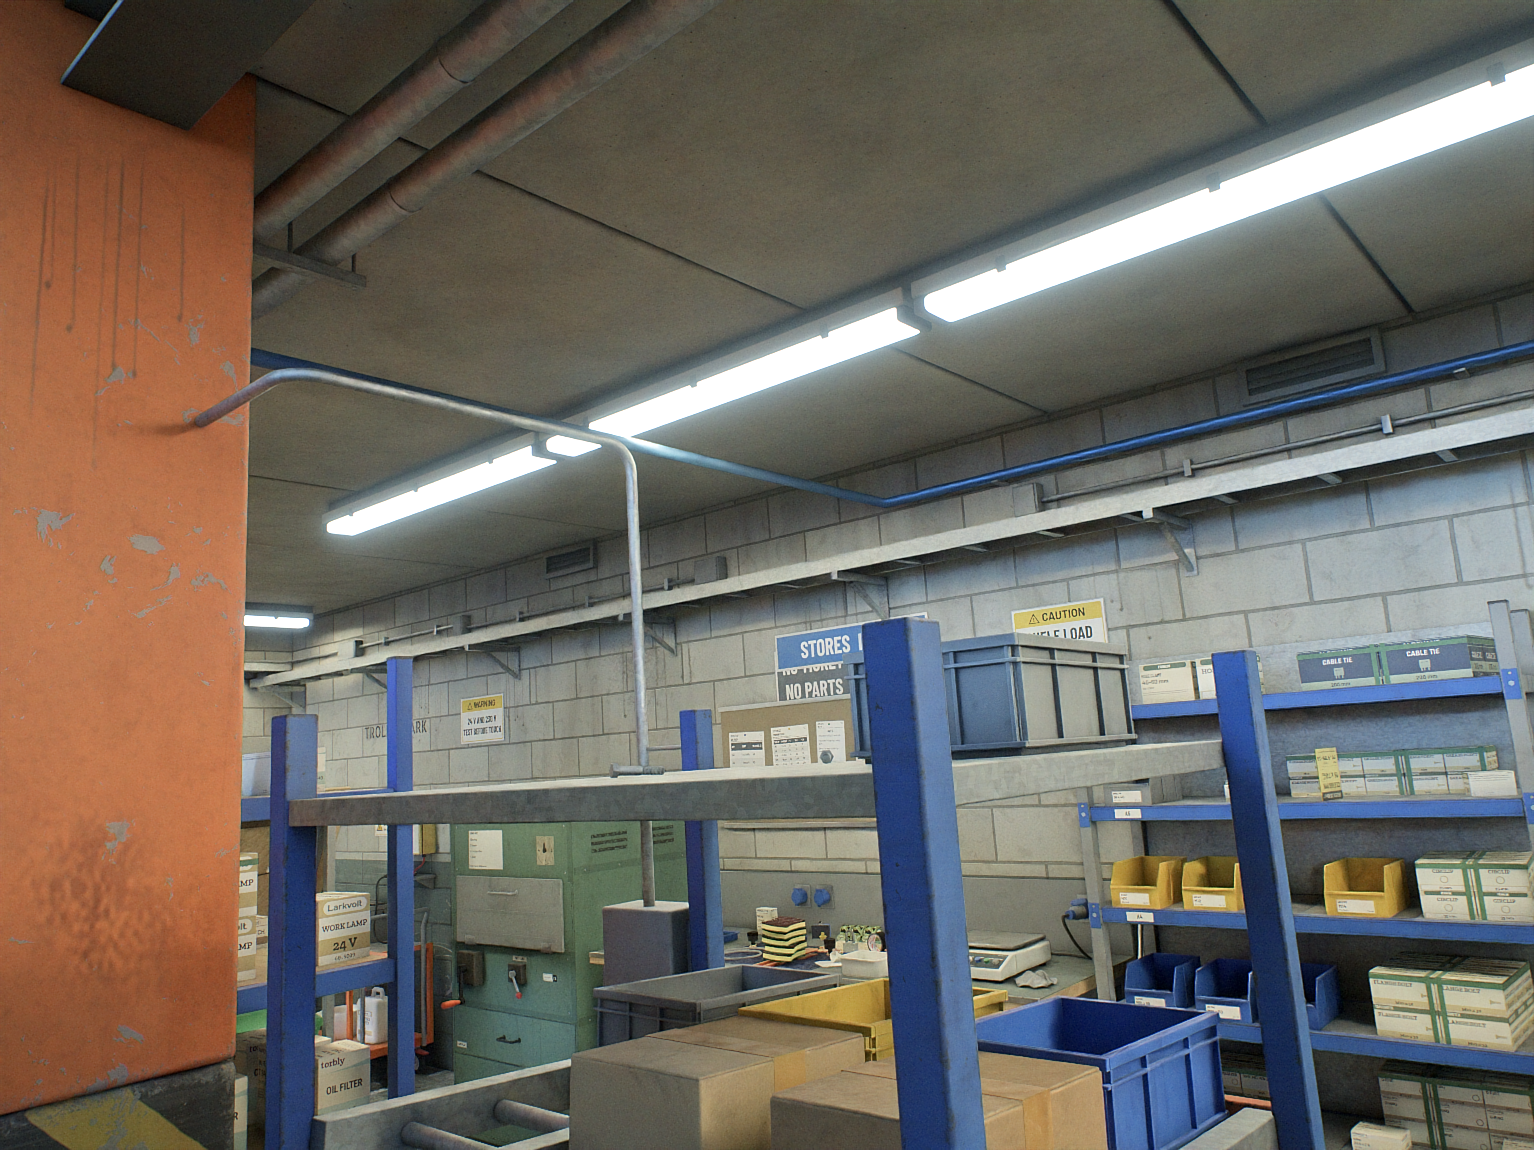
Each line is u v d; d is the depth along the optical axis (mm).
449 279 2613
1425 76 1992
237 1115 2063
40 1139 1378
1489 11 1861
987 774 830
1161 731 3623
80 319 1567
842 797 736
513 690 6027
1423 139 2004
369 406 3460
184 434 1652
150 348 1635
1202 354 3475
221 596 1655
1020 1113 889
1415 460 3108
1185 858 3357
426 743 6553
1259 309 3129
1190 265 2802
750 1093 1038
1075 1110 957
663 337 3053
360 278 2248
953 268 2590
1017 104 2044
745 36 1802
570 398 3506
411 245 2434
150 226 1664
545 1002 4534
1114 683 1233
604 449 4093
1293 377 3433
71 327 1556
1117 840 3700
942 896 687
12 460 1474
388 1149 1247
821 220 2441
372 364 3113
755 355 2995
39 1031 1395
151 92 1629
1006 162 2246
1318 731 3308
